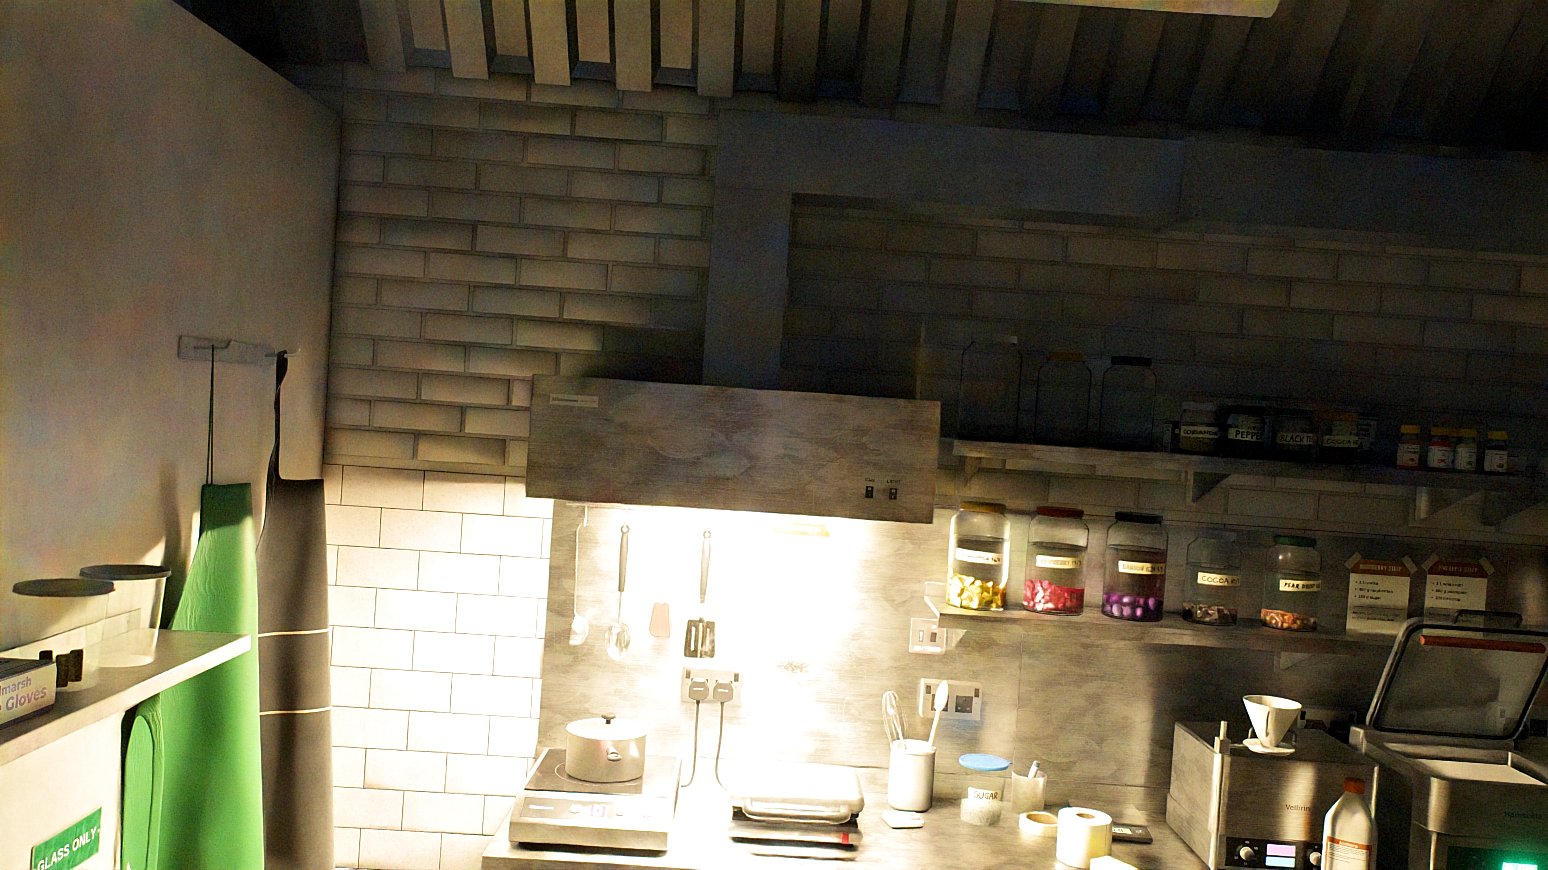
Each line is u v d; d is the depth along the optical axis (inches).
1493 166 113.31
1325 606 125.46
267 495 106.45
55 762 79.84
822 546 124.51
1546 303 125.19
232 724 94.87
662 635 121.84
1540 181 113.41
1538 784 110.82
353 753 124.62
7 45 70.15
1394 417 125.27
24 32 71.60
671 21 119.79
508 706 124.72
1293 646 115.17
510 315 123.89
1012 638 125.09
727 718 124.88
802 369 124.32
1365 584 125.39
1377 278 124.89
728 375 112.80
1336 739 117.15
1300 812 108.98
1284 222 113.17
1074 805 121.57
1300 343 124.94
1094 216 114.54
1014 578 124.93
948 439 115.86
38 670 64.83
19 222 72.17
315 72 122.86
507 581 124.40
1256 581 125.29
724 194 112.37
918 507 104.98
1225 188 113.02
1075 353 116.84
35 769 77.68
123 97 82.48
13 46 70.68
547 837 103.26
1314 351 124.98
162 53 87.21
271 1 119.95
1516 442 125.50
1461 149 124.68
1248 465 113.21
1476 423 125.40
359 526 124.05
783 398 104.58
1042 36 118.27
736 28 118.95
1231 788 108.84
